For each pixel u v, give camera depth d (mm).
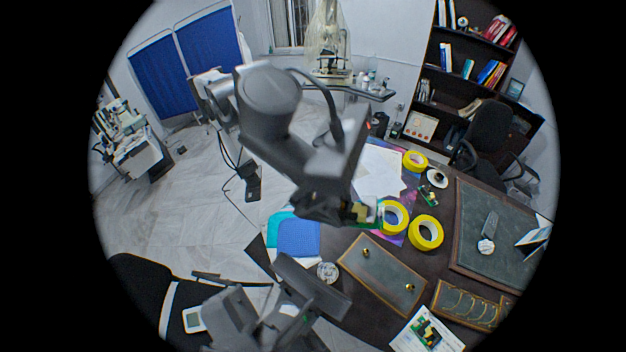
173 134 2462
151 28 1264
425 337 230
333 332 694
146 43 1335
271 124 125
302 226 475
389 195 575
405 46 1494
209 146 2072
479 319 209
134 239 966
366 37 1671
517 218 413
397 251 426
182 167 1758
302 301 167
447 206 523
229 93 164
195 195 1437
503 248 347
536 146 1031
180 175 1651
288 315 165
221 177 1626
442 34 1145
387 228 445
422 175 644
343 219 230
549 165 932
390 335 261
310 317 175
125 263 299
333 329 708
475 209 482
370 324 288
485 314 212
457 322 230
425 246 394
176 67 1547
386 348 237
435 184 589
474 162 791
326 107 2814
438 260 388
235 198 1428
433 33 1195
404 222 454
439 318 267
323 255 431
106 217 1048
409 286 324
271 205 1380
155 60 1357
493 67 892
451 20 921
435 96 1643
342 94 2485
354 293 351
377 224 229
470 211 479
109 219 1041
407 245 436
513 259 306
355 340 649
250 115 114
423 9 1091
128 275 295
